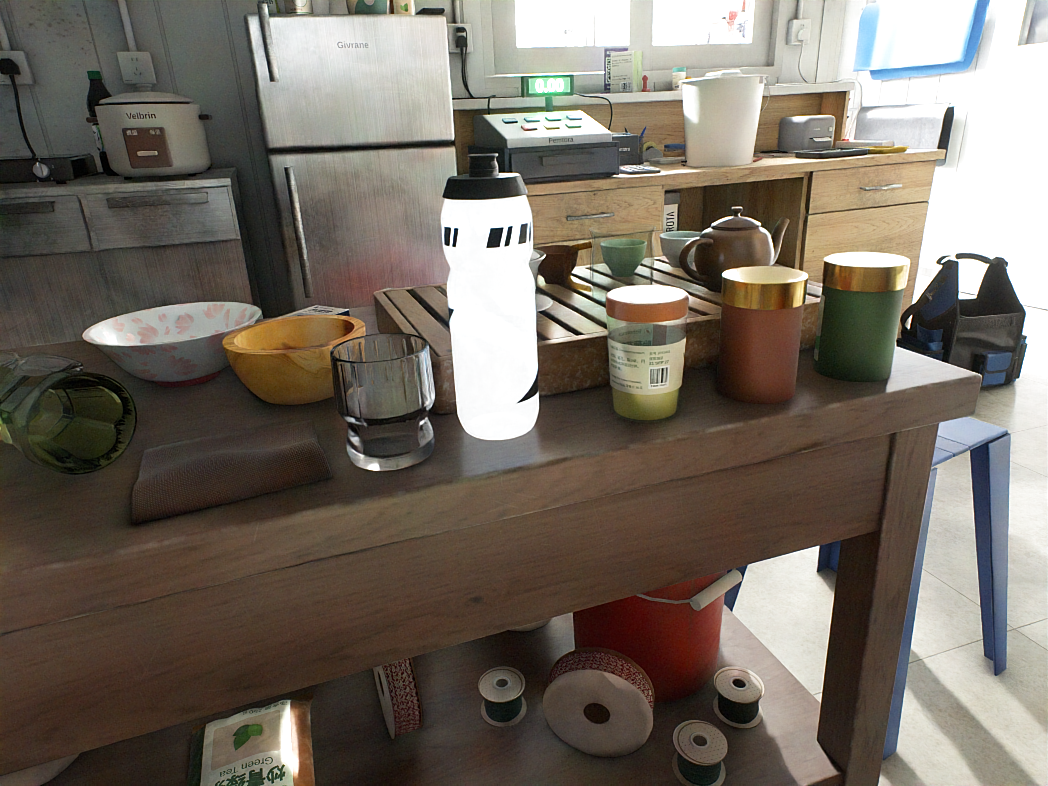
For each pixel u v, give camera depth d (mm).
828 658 877
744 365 649
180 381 765
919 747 1102
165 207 1845
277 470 532
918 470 745
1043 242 3188
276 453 543
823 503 721
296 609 560
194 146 1943
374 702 1017
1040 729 1128
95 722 534
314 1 1978
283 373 669
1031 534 1614
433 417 660
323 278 1962
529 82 2221
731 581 946
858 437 672
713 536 686
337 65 1806
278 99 1787
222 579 504
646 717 878
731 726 950
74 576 469
